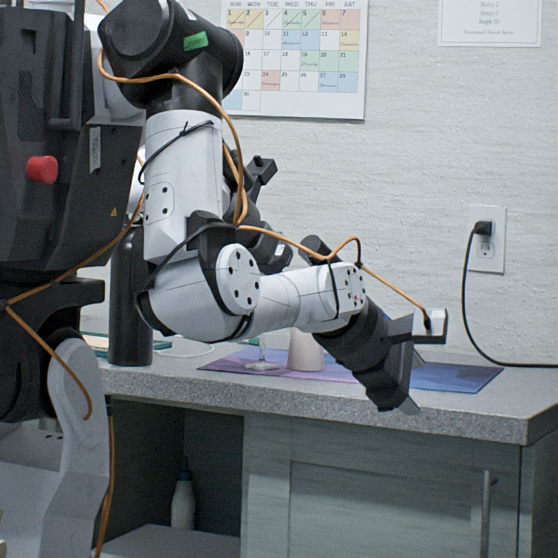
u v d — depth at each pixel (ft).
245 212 6.161
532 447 7.739
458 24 9.647
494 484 7.827
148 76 6.417
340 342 6.883
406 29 9.802
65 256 6.542
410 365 7.215
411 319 6.942
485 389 8.362
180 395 8.451
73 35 6.306
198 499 10.350
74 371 6.637
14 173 6.203
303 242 6.921
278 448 8.345
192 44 6.223
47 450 6.900
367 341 6.918
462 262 9.666
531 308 9.480
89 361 6.720
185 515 9.792
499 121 9.549
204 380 8.387
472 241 9.617
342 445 8.184
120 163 6.663
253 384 8.276
